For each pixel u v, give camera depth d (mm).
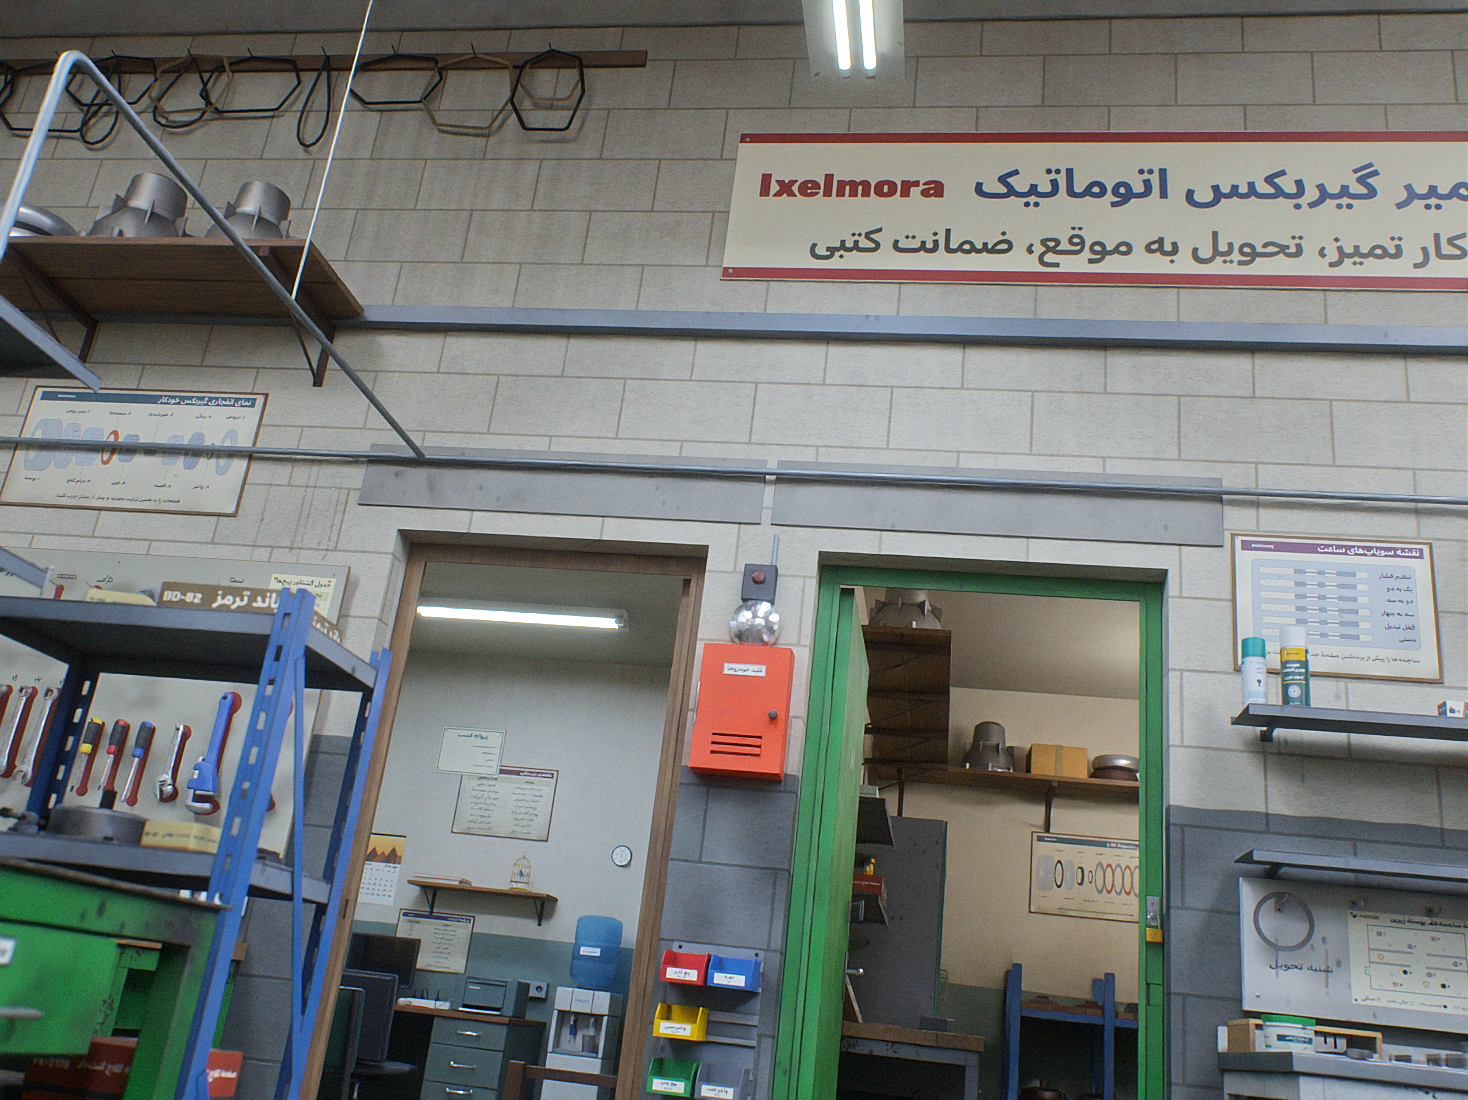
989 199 3957
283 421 4040
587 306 4034
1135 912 7248
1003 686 7726
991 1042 7118
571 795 7955
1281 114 3929
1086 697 7726
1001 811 7557
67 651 2255
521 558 3868
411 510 3861
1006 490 3608
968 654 7199
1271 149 3880
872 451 3718
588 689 8188
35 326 1924
